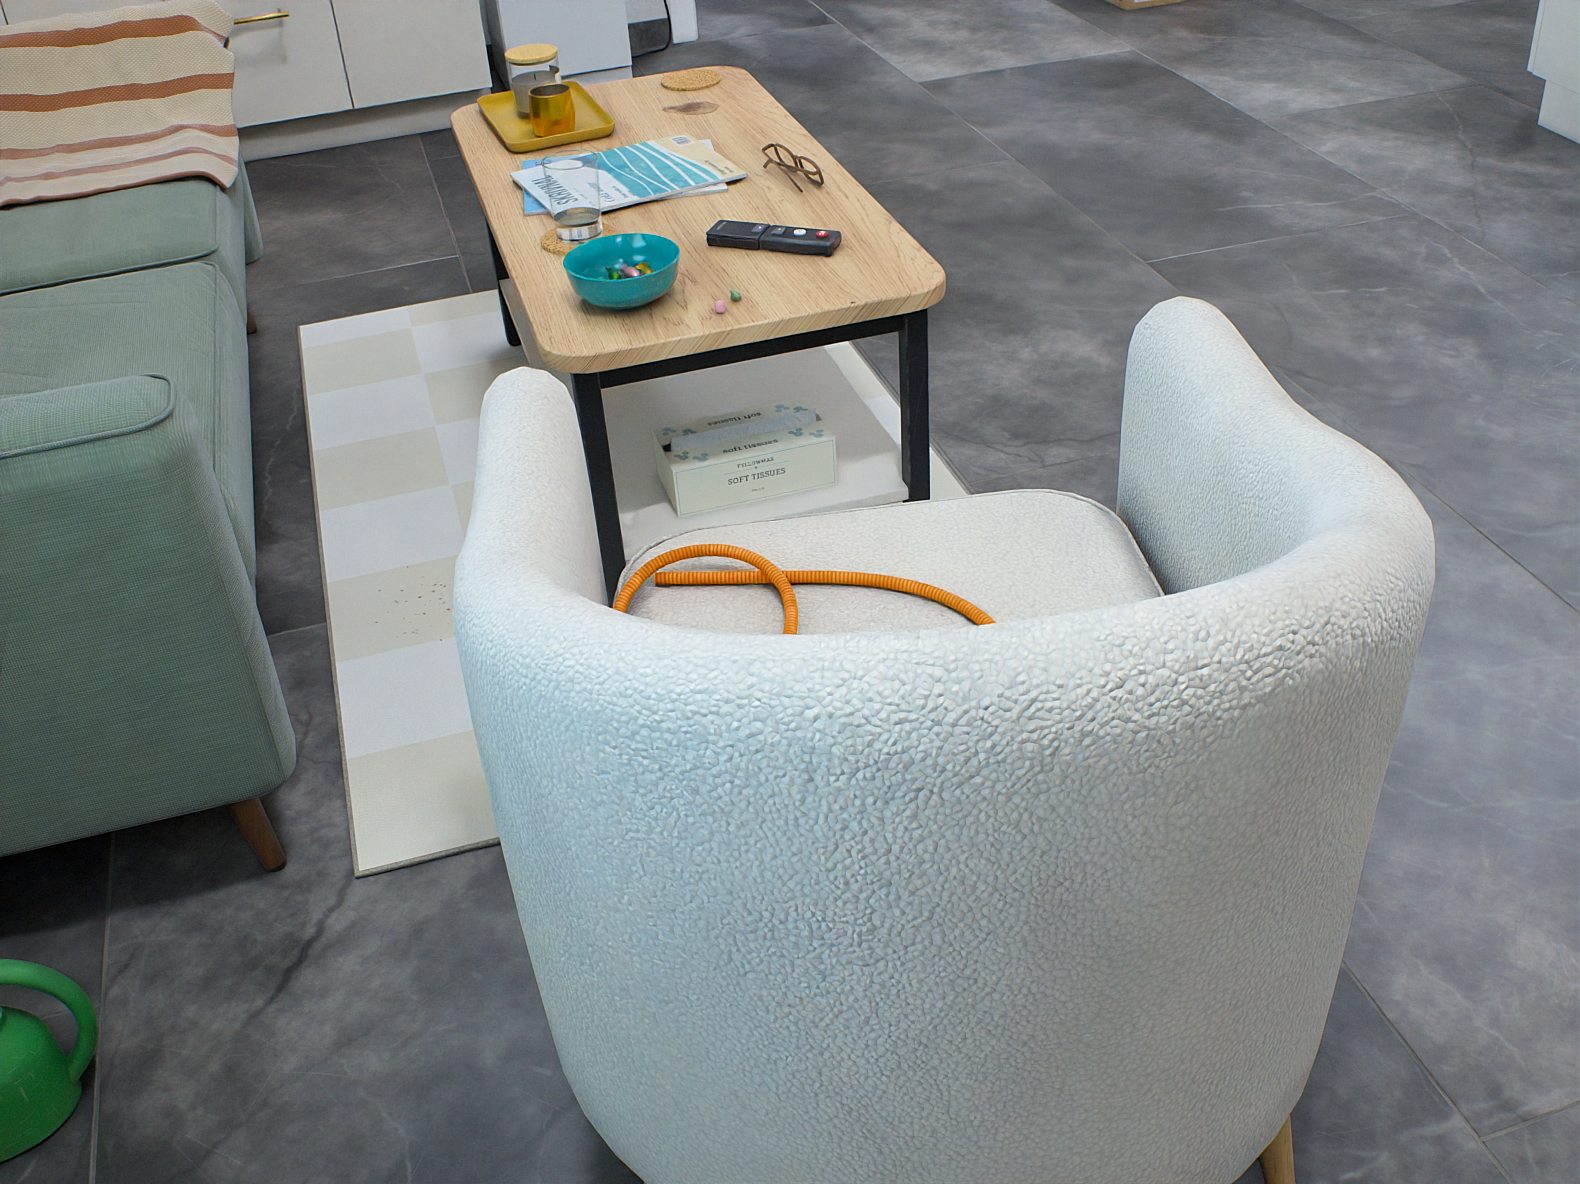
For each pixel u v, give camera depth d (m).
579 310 1.888
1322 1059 1.452
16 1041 1.418
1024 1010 0.916
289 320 2.946
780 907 0.877
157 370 1.787
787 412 2.103
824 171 2.217
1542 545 2.103
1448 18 4.086
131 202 2.238
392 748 1.896
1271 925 0.961
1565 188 3.106
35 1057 1.428
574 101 2.542
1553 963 1.524
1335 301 2.742
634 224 2.099
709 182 2.180
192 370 1.787
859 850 0.828
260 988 1.603
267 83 3.564
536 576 0.987
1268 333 2.657
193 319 1.902
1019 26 4.215
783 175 2.214
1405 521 0.924
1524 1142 1.363
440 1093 1.484
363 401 2.642
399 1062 1.516
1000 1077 0.962
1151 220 3.080
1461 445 2.325
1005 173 3.330
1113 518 1.468
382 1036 1.544
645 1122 1.123
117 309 1.932
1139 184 3.237
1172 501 1.351
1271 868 0.911
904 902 0.851
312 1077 1.507
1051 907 0.856
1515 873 1.624
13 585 1.408
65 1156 1.445
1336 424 2.396
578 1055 1.171
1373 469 1.035
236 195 2.457
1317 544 0.874
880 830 0.816
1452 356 2.554
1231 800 0.843
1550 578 2.041
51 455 1.364
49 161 2.410
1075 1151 1.022
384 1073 1.506
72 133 2.462
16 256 2.103
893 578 1.360
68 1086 1.473
